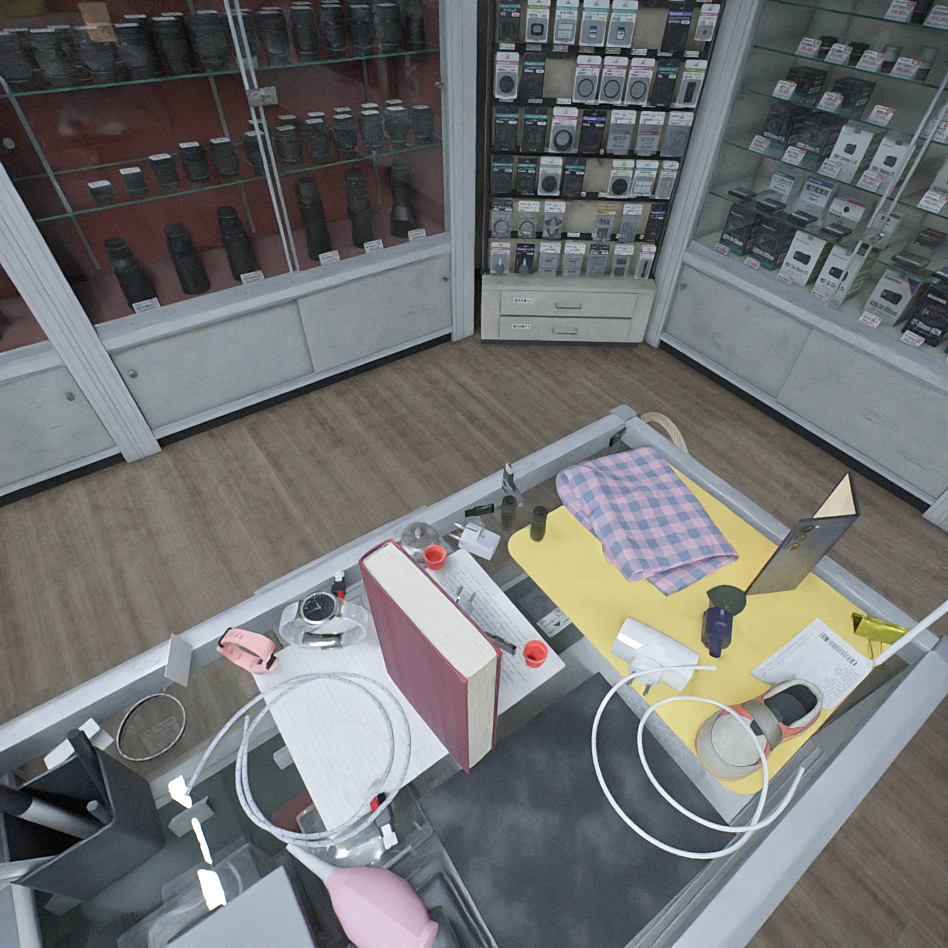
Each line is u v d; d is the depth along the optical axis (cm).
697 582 74.2
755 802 86.0
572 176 213.2
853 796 58.0
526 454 221.2
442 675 44.8
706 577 74.8
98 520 191.8
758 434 234.3
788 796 57.0
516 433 229.3
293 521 194.5
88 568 178.8
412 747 59.2
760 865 53.1
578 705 62.6
